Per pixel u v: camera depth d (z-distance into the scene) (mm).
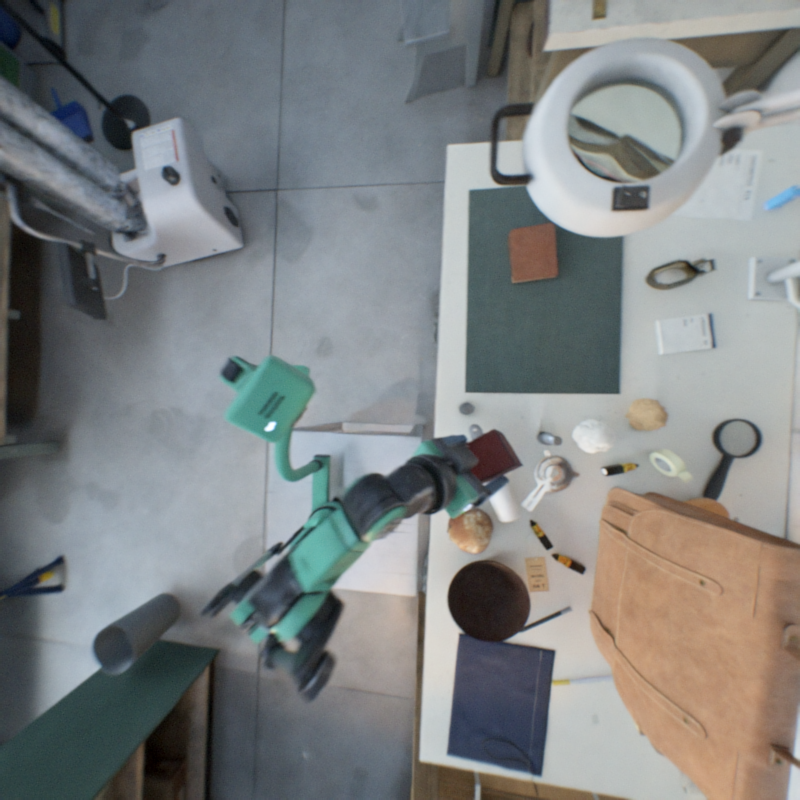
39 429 1689
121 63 1615
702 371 570
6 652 1724
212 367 1560
